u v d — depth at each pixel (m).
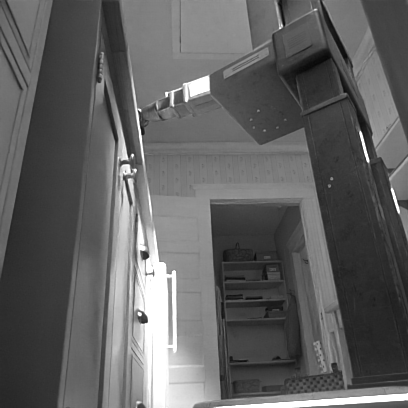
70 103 0.591
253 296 5.513
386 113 2.880
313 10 1.123
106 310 0.712
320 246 3.733
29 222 0.502
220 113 3.737
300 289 5.052
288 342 4.854
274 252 5.827
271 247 6.228
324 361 3.485
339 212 0.890
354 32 3.010
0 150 0.411
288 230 5.491
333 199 0.909
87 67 0.625
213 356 3.182
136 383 1.144
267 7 1.273
